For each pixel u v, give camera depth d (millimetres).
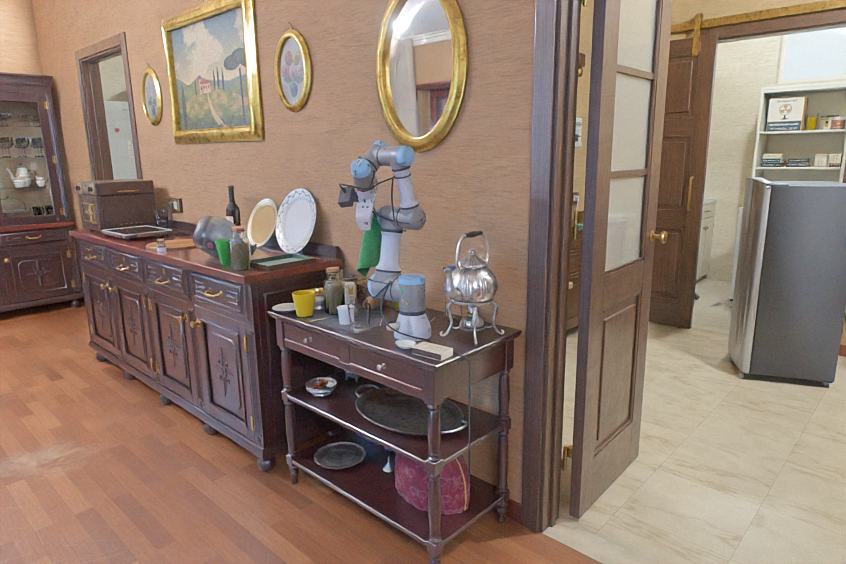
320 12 2428
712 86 3984
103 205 3480
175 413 3081
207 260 2582
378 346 1823
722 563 1911
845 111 5037
